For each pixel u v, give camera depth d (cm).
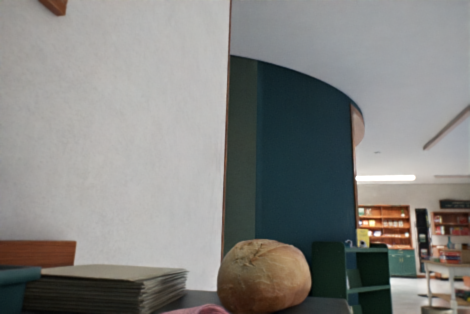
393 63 385.8
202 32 152.1
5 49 55.0
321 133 414.2
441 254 530.2
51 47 64.7
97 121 77.7
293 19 313.7
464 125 579.4
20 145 57.4
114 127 84.1
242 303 37.5
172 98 118.5
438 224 1112.5
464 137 644.0
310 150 397.6
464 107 503.6
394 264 1078.4
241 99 369.2
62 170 66.6
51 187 63.8
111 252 81.6
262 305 37.6
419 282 971.8
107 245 80.1
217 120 171.5
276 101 385.5
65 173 67.4
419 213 753.1
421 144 696.9
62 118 67.0
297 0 288.7
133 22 94.3
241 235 338.6
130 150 91.0
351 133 466.2
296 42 350.0
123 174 87.5
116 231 83.8
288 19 313.9
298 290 40.6
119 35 87.3
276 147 373.7
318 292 344.2
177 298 49.1
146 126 99.9
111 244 81.6
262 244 41.9
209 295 52.6
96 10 78.4
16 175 56.4
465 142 675.2
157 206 105.4
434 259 563.6
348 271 387.4
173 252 116.0
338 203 414.4
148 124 101.1
